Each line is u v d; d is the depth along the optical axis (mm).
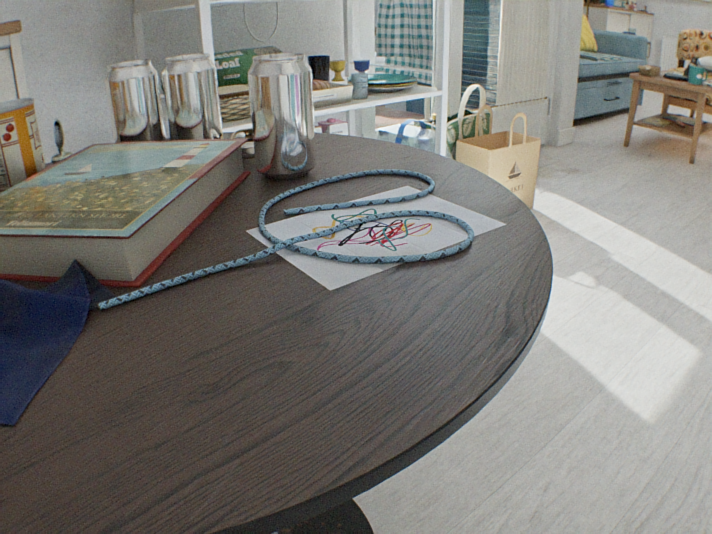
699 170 2491
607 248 1663
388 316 321
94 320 320
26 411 243
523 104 2515
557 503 814
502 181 1801
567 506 807
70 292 338
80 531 183
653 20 4846
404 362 281
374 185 535
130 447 226
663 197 2106
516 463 899
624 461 881
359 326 312
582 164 2511
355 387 264
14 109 472
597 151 2740
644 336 1222
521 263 379
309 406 252
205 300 341
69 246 353
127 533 185
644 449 902
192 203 451
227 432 236
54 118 1190
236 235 432
